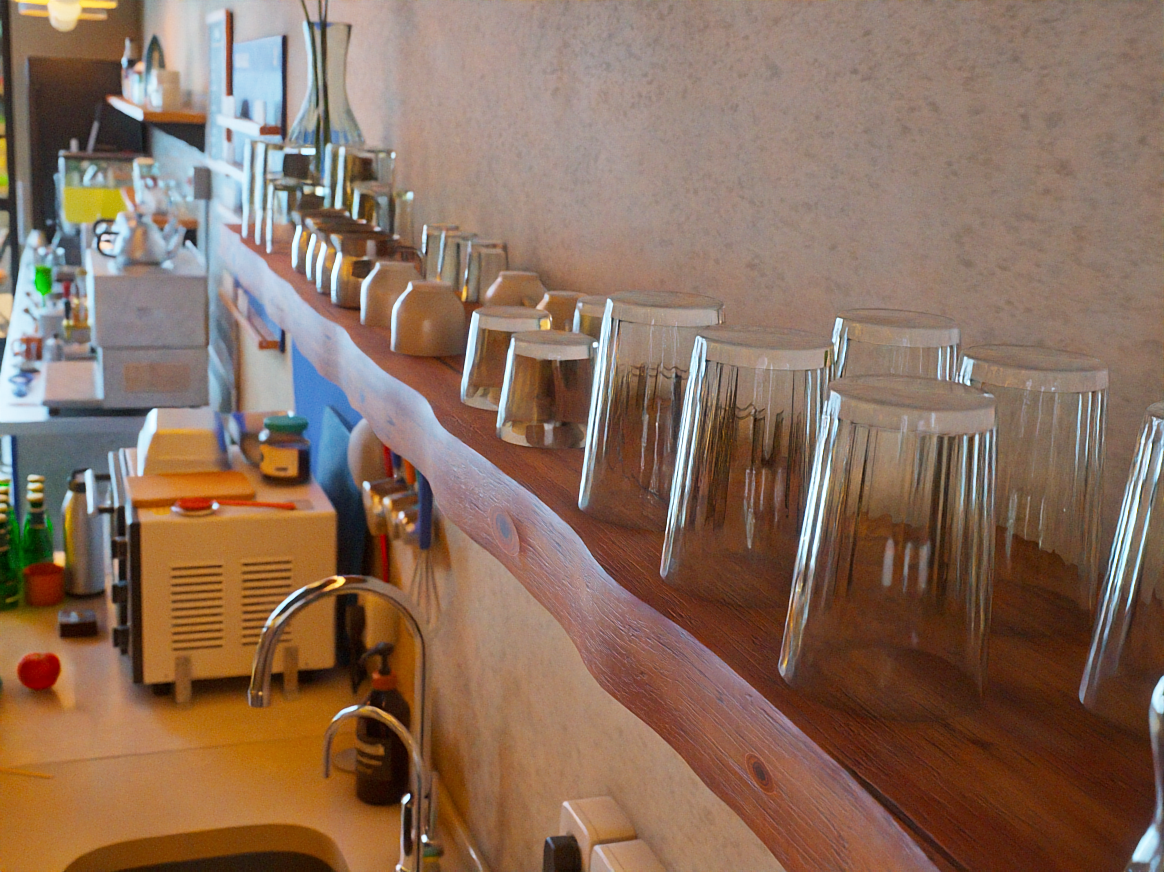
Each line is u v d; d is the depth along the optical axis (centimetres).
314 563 220.3
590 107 130.4
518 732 157.7
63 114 777.9
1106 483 66.9
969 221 76.4
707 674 55.4
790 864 49.4
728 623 58.2
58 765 196.3
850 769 45.9
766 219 98.4
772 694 51.4
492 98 159.8
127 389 400.5
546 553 73.9
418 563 182.5
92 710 213.9
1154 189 63.4
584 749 137.2
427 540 181.7
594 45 129.0
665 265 115.2
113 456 246.9
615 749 129.3
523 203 150.2
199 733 208.2
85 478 257.3
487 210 163.1
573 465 82.2
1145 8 63.6
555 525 72.3
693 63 109.0
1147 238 63.9
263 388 355.4
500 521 80.0
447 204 179.9
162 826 181.7
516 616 157.1
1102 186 66.5
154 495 218.3
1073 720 50.4
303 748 205.2
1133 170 64.6
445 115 179.6
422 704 168.8
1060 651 57.0
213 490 222.7
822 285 91.4
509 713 160.8
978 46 75.2
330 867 183.0
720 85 104.6
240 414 253.4
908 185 81.8
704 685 55.7
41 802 186.1
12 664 229.1
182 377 405.0
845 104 88.1
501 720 163.9
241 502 217.2
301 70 285.0
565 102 136.8
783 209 96.1
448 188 179.2
